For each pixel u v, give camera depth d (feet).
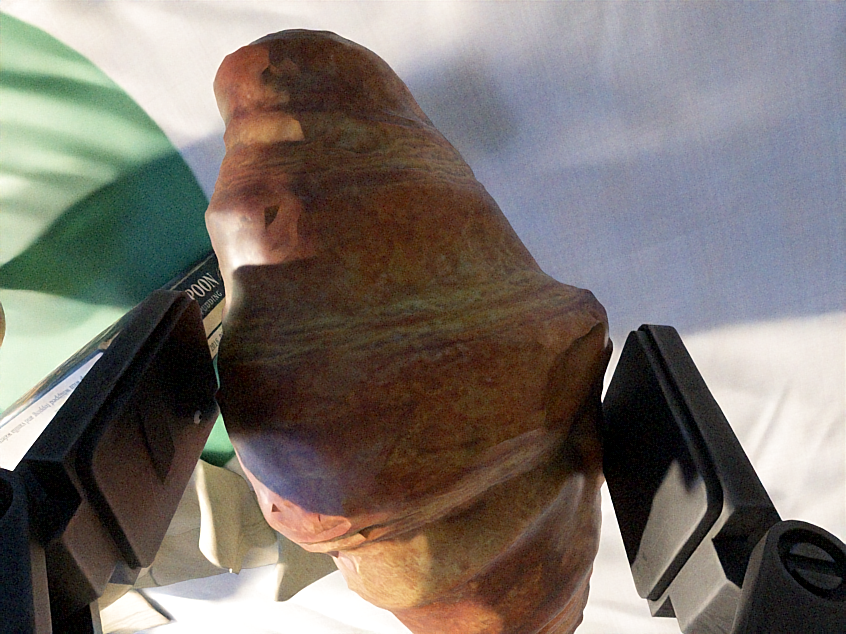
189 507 1.037
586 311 0.300
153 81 0.704
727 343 0.812
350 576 0.326
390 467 0.259
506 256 0.312
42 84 0.715
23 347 0.920
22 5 0.671
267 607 1.196
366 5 0.645
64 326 0.893
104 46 0.688
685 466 0.242
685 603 0.243
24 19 0.679
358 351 0.266
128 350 0.261
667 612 0.271
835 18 0.610
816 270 0.749
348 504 0.270
